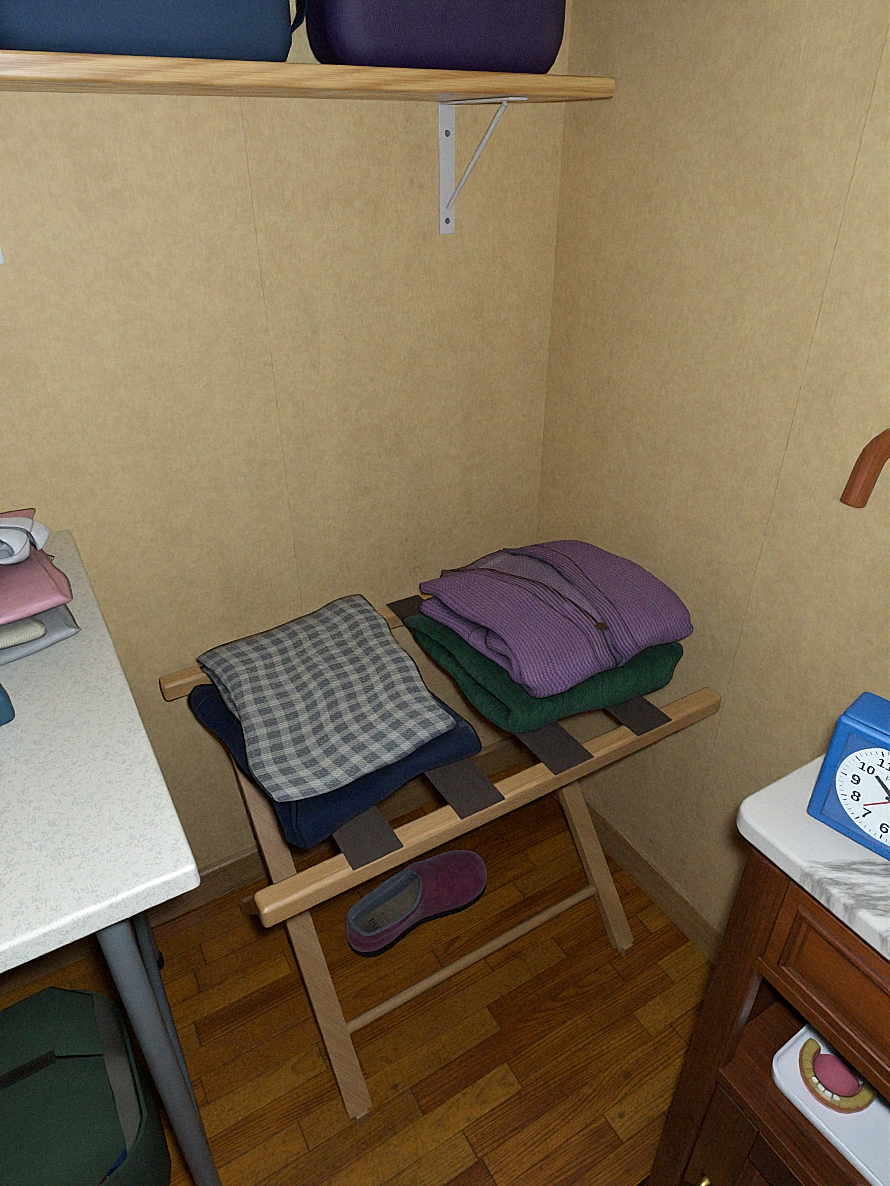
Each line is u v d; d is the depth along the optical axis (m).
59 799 0.511
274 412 0.954
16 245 0.741
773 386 0.820
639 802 1.245
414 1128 0.979
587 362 1.066
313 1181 0.929
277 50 0.656
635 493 1.053
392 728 0.799
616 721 1.239
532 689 0.825
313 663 0.903
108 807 0.505
